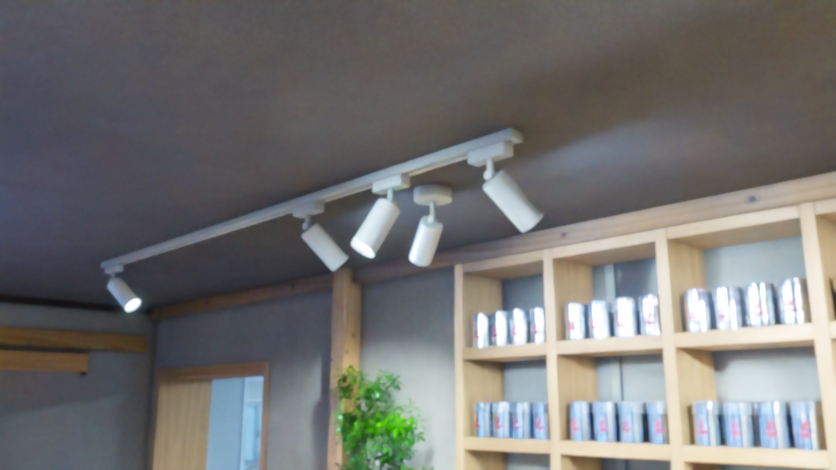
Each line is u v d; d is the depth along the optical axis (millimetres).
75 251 2483
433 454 2405
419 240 1766
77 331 3674
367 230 1554
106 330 3773
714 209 1817
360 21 997
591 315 2036
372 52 1084
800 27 1012
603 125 1365
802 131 1395
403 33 1029
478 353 2288
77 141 1450
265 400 3119
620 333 1962
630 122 1351
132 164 1588
